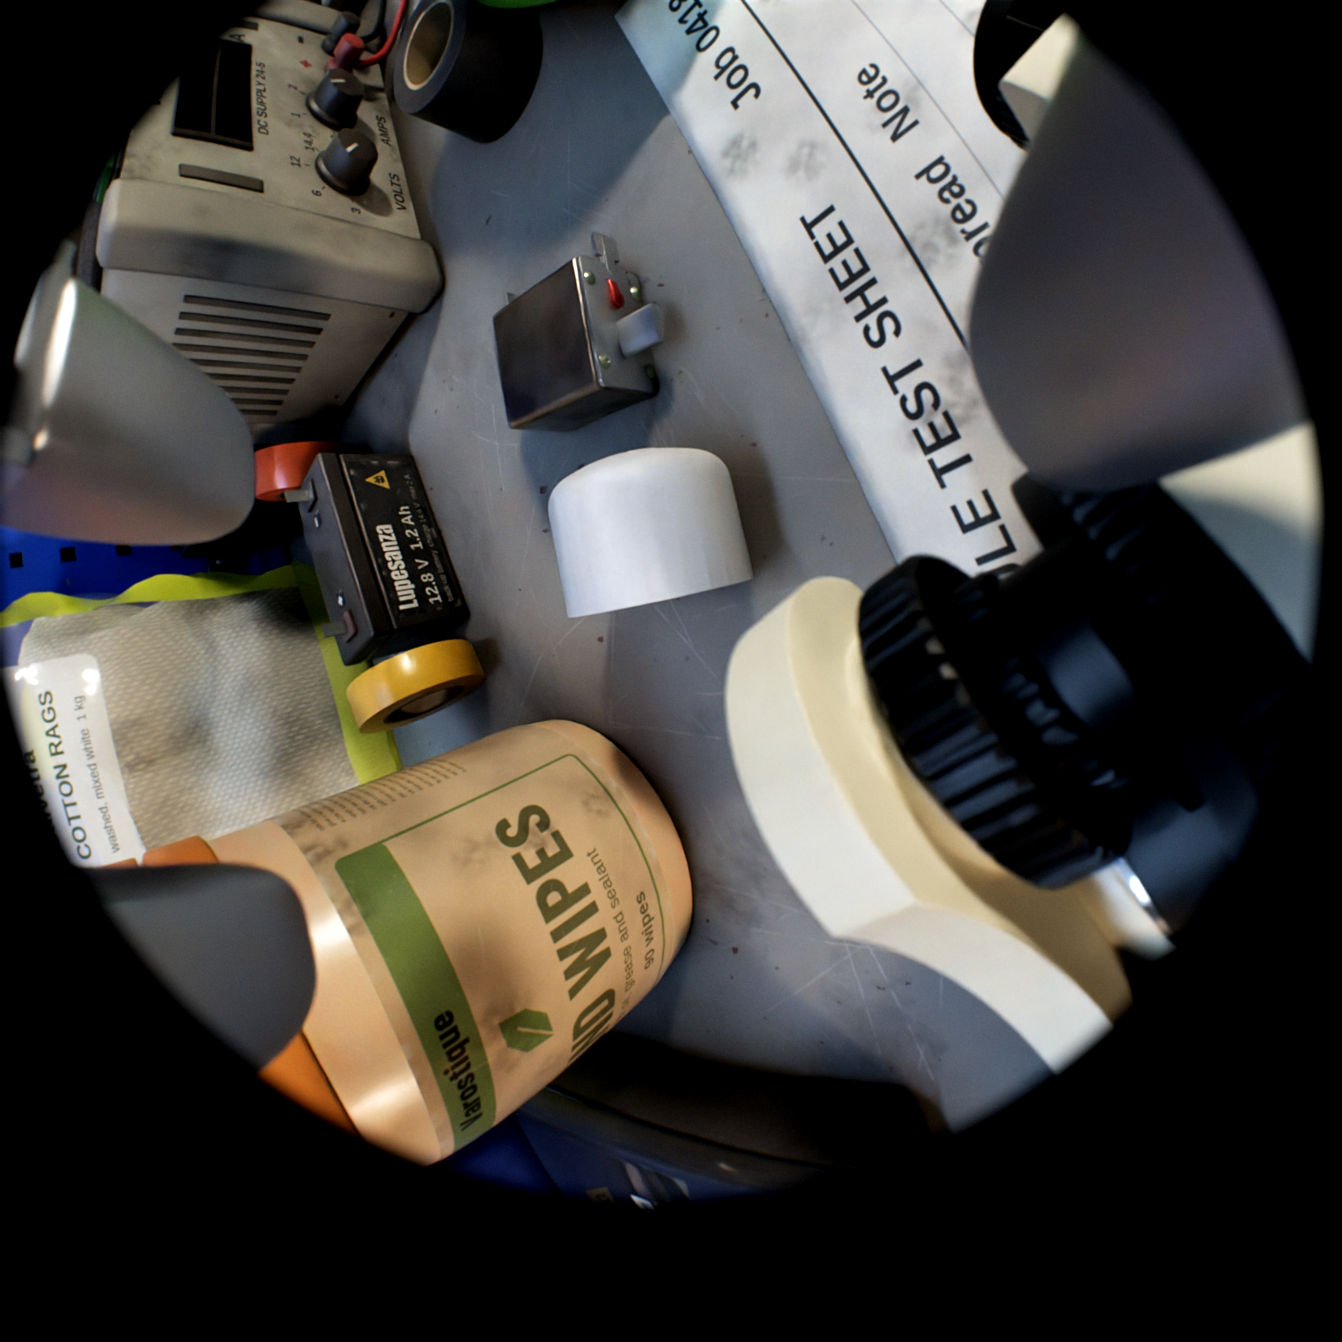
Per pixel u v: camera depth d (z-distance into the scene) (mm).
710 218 182
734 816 199
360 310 274
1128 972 59
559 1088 223
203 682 300
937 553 149
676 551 147
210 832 279
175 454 55
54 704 242
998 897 53
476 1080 134
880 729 57
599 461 160
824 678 60
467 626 296
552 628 253
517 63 218
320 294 250
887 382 153
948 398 143
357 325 284
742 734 59
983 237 133
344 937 132
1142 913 58
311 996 51
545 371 196
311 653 349
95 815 238
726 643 195
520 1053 145
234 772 293
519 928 157
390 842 159
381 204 271
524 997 149
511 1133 259
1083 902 63
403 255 263
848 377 160
